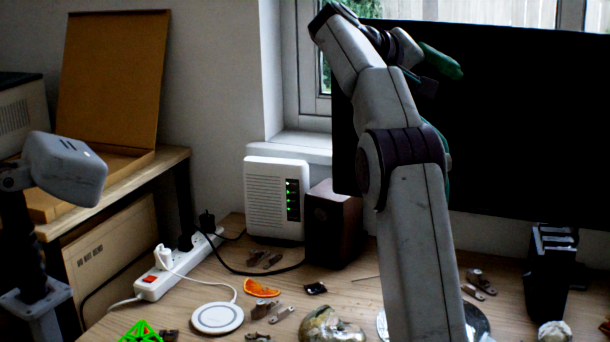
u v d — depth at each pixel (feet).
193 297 3.570
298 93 4.583
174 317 3.368
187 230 4.859
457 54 2.924
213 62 4.382
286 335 3.200
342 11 2.067
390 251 1.461
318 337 3.080
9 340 4.440
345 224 3.731
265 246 4.176
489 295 3.486
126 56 4.476
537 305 3.161
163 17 4.347
